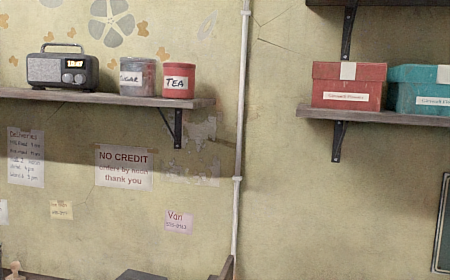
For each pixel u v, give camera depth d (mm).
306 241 1079
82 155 1197
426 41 944
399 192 1007
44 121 1210
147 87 971
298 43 1011
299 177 1059
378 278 1049
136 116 1140
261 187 1086
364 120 752
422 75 752
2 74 1220
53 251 1270
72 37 1149
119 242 1211
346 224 1048
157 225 1174
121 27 1111
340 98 808
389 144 996
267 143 1065
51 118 1203
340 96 807
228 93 1070
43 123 1212
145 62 956
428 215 999
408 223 1012
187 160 1123
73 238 1246
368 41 973
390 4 927
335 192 1043
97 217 1216
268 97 1047
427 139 974
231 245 1112
